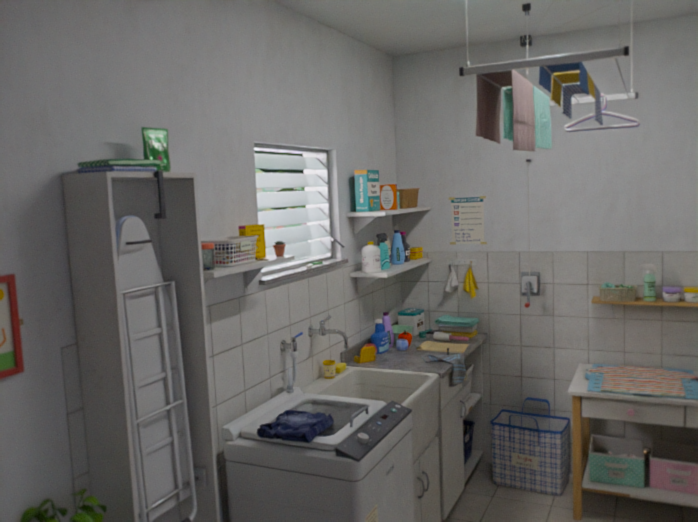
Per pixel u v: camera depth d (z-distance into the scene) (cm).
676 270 368.3
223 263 239.1
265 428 234.4
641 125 368.2
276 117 296.9
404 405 284.6
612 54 198.5
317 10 312.7
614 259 381.7
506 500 376.3
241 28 271.5
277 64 297.4
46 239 184.9
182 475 222.1
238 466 240.9
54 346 187.6
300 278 317.6
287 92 305.6
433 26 353.4
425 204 428.3
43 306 184.1
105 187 182.0
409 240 436.0
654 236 371.7
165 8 229.4
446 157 418.7
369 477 227.4
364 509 223.6
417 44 395.4
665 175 365.8
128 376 196.6
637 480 344.3
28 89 179.4
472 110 408.2
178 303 224.4
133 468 191.2
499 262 411.0
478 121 232.0
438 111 417.6
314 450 228.8
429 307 434.6
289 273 301.6
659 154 365.9
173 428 216.7
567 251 392.7
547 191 394.2
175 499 218.6
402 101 427.2
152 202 221.6
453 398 356.3
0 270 172.0
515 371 414.4
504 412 413.2
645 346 379.7
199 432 226.9
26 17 178.7
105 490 195.7
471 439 416.0
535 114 264.0
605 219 381.9
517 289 408.0
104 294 186.8
